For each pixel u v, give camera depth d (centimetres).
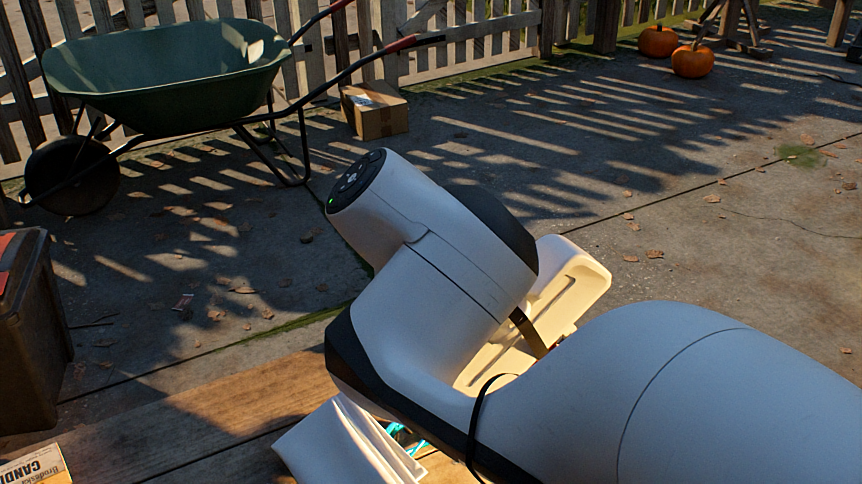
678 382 34.9
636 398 36.0
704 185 326.6
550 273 73.4
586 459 38.6
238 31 334.7
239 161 352.1
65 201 310.5
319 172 342.5
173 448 116.4
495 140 362.8
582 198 320.5
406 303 56.4
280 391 125.4
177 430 119.3
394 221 59.8
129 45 322.4
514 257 57.0
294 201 323.7
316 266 287.0
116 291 277.7
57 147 298.2
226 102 298.2
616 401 36.9
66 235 307.1
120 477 112.4
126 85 322.4
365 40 389.0
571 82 413.1
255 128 377.6
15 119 334.2
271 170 325.8
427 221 58.6
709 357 35.2
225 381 127.5
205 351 251.5
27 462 109.2
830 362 241.1
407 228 59.1
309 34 380.6
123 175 344.3
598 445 37.6
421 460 113.6
